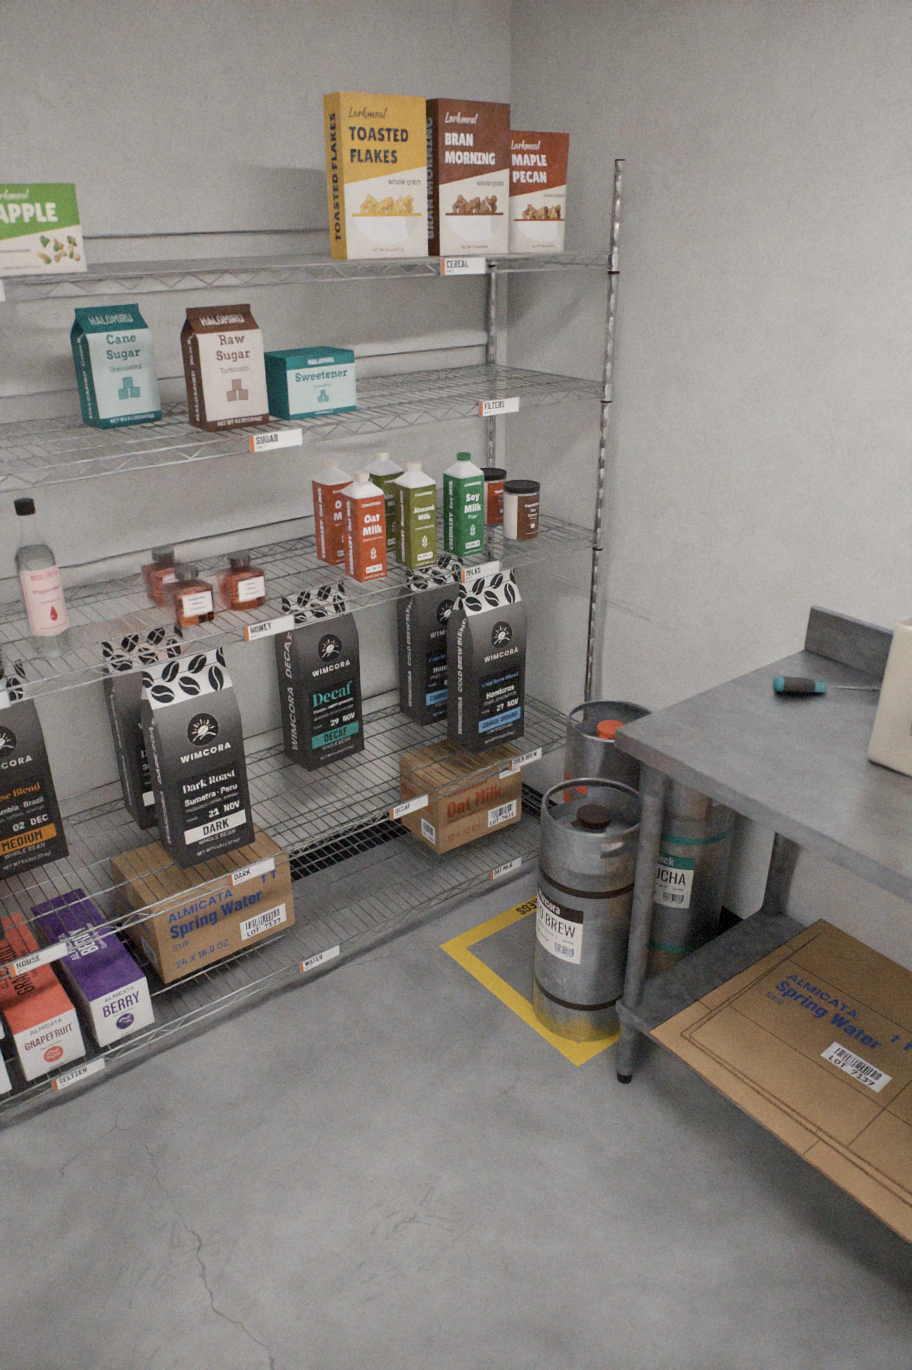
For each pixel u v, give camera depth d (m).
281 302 2.236
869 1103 1.823
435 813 2.710
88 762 2.343
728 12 1.893
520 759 2.598
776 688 1.938
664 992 2.134
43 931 2.272
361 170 1.850
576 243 2.373
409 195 1.925
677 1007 2.093
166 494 2.230
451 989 2.474
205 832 2.146
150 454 2.174
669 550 2.411
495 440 2.733
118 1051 2.291
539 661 2.938
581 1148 2.044
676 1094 2.168
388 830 2.876
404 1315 1.728
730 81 1.932
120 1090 2.187
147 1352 1.668
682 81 2.018
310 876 2.901
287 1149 2.047
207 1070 2.240
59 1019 2.027
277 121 2.084
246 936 2.403
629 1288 1.769
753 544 2.206
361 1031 2.347
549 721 2.979
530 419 2.678
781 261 1.958
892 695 1.633
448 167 1.955
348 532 2.146
